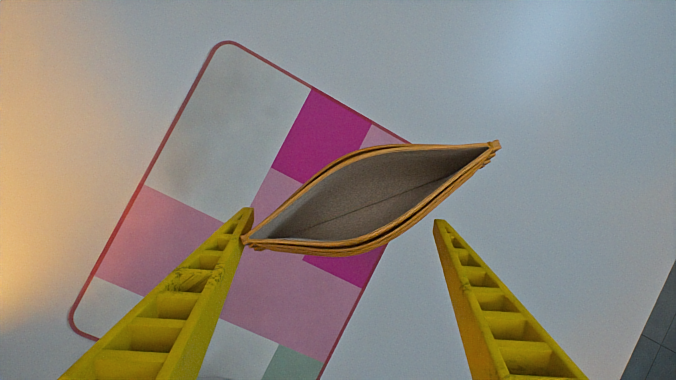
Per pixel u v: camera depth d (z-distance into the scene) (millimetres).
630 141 605
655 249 623
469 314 140
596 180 597
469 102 551
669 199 624
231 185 492
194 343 124
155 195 476
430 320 555
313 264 517
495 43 555
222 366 500
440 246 184
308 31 504
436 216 550
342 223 235
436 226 193
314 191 197
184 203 483
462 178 180
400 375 550
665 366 1607
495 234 568
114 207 470
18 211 451
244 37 490
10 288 453
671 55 612
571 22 576
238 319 501
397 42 527
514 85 563
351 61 517
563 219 589
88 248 467
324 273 520
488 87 556
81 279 467
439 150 175
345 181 217
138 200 472
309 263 516
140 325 123
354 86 519
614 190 604
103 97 463
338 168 173
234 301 499
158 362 111
